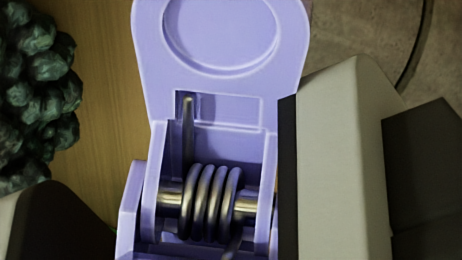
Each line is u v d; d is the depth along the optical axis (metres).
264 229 0.097
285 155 0.092
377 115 0.095
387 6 0.234
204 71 0.096
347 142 0.090
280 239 0.087
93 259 0.111
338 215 0.085
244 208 0.099
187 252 0.106
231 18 0.094
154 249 0.106
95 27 0.280
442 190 0.088
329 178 0.088
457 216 0.085
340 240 0.084
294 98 0.096
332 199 0.087
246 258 0.105
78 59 0.289
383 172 0.091
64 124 0.264
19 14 0.224
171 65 0.096
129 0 0.273
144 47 0.095
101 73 0.294
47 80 0.237
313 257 0.084
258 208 0.097
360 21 0.232
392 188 0.090
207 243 0.109
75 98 0.250
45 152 0.255
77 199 0.112
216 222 0.098
